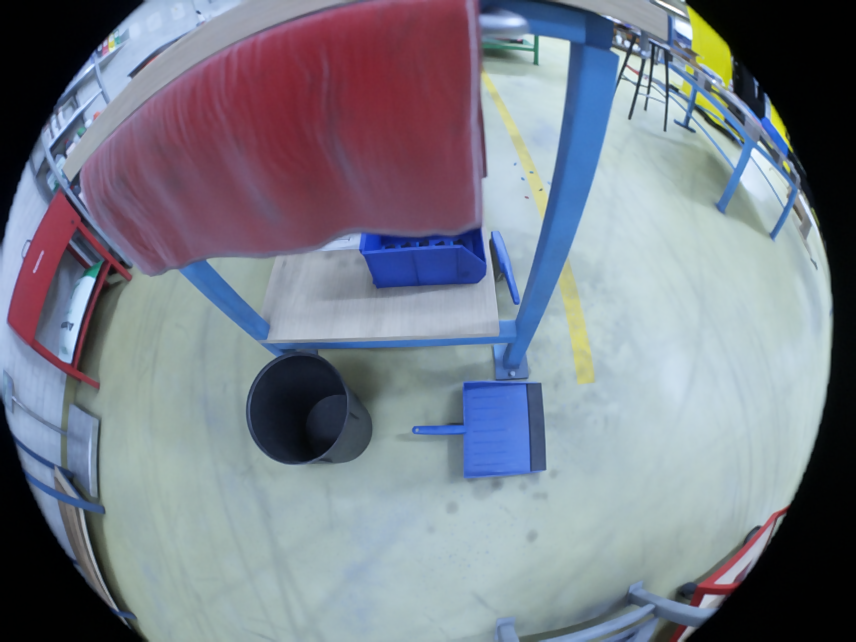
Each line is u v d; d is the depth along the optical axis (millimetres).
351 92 130
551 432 760
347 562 658
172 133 131
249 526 715
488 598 566
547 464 723
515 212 1108
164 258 242
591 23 137
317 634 529
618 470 672
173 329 1086
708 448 611
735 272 860
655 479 628
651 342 816
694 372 738
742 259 881
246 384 931
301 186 185
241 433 857
